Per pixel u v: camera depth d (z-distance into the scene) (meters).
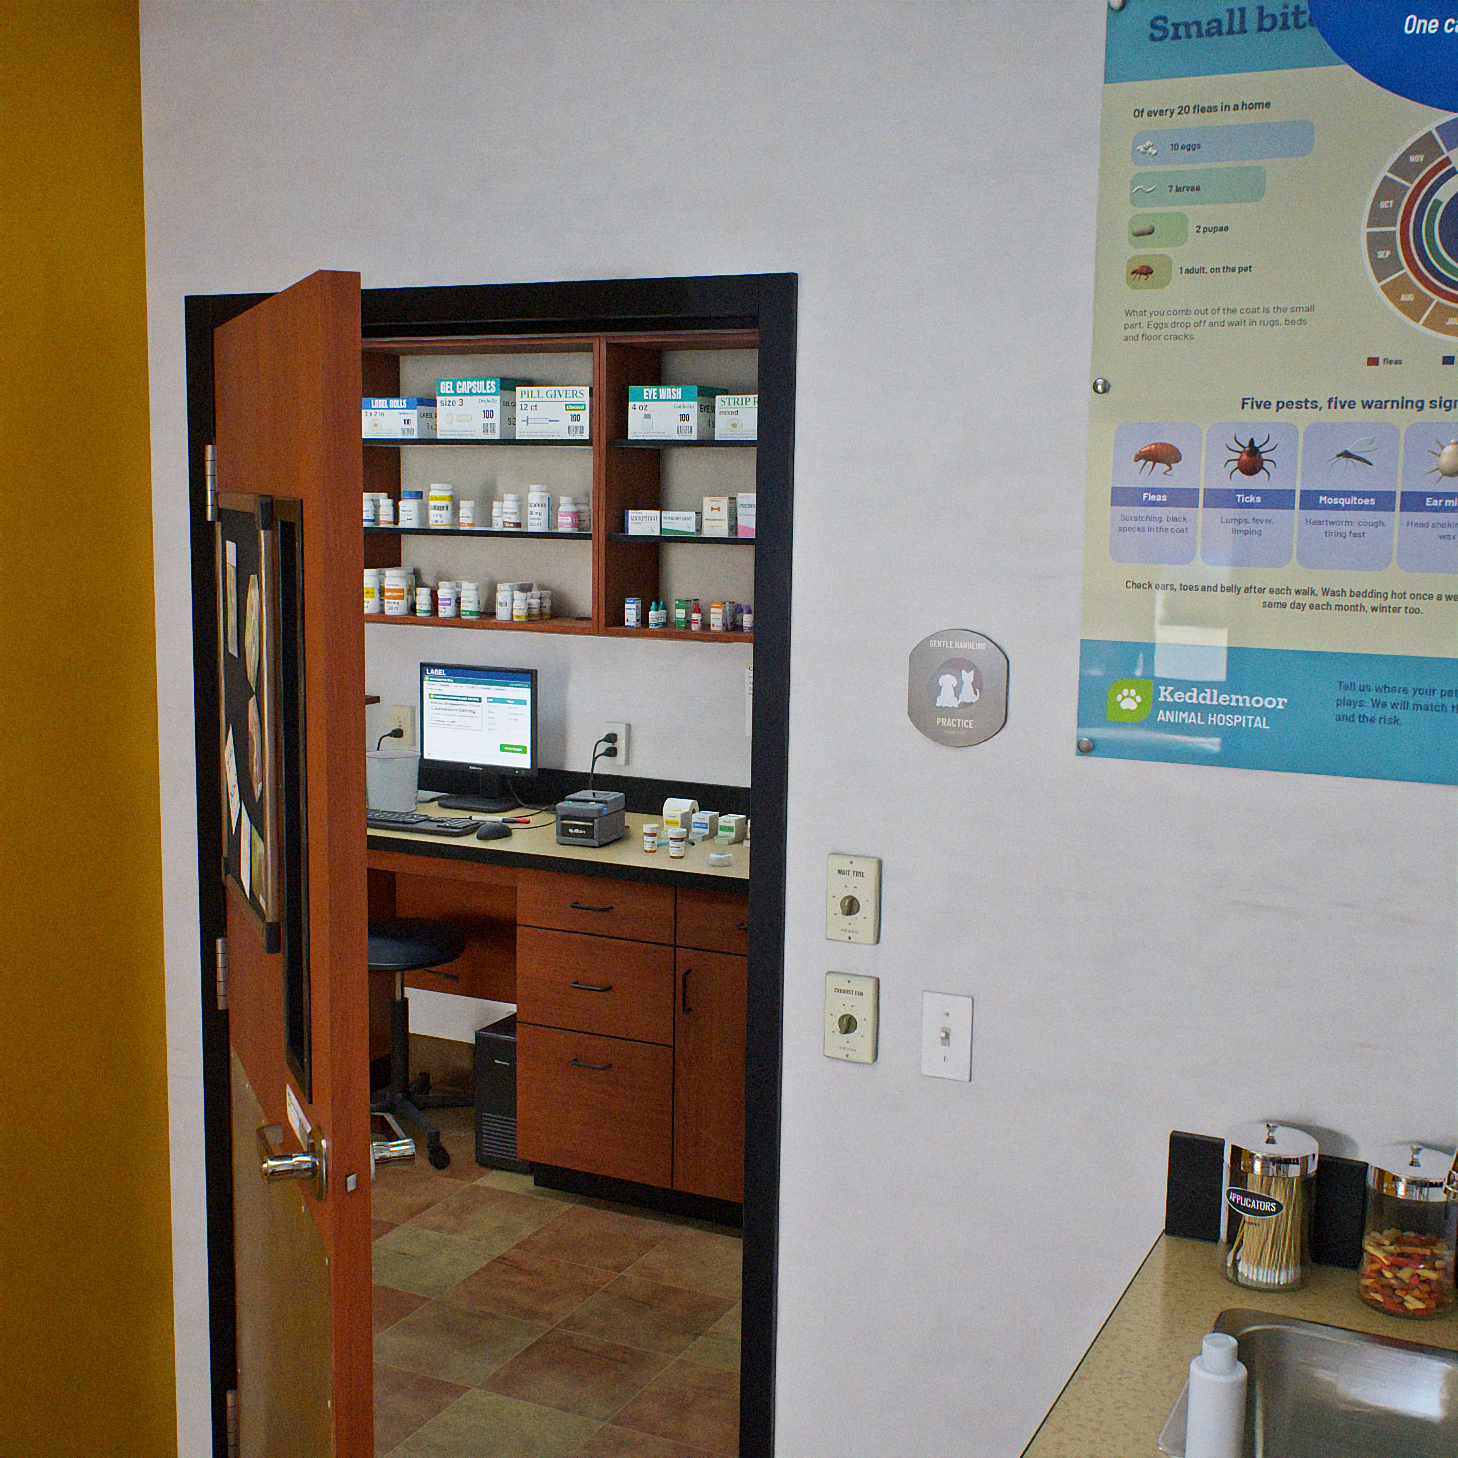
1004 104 2.236
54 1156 2.806
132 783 2.897
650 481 4.932
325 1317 2.158
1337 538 2.122
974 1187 2.419
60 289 2.691
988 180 2.255
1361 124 2.059
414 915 5.483
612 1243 4.423
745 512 4.619
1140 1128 2.311
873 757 2.410
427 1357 3.833
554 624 4.847
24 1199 2.758
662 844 4.660
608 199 2.483
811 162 2.351
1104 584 2.245
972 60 2.246
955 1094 2.415
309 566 2.074
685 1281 4.218
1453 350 2.045
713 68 2.395
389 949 4.851
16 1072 2.725
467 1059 5.495
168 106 2.786
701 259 2.434
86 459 2.761
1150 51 2.149
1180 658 2.216
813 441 2.395
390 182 2.630
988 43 2.235
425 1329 3.959
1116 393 2.212
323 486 1.981
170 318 2.832
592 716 5.173
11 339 2.617
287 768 2.284
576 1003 4.557
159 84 2.788
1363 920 2.164
